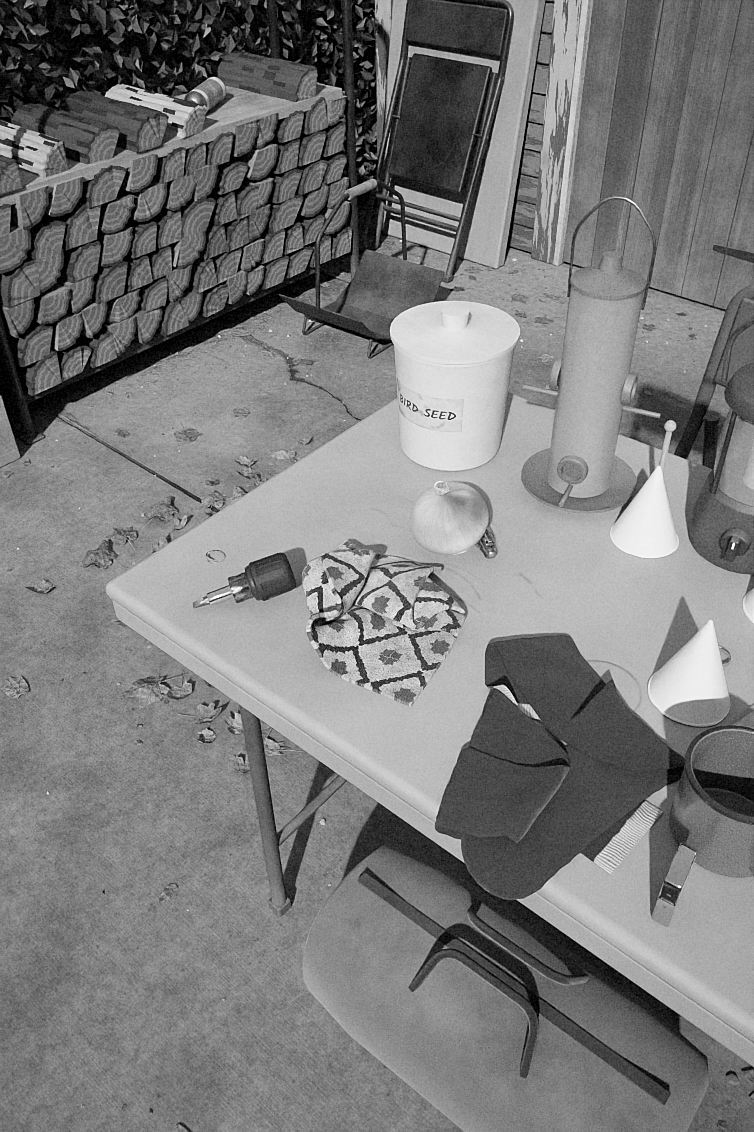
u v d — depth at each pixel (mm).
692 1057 1087
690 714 817
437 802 767
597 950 711
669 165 2889
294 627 926
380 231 3441
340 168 2945
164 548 1025
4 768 1695
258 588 929
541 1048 1080
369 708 844
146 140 2398
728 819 666
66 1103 1265
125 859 1547
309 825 1589
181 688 1830
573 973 1153
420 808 773
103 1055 1312
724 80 2661
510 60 2970
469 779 769
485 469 1126
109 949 1430
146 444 2501
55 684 1849
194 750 1716
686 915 687
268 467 2406
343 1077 1283
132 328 2610
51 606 2022
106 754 1714
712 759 740
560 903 705
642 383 2688
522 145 3107
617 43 2811
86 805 1630
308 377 2757
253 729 1176
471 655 892
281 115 2694
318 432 2528
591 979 1150
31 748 1728
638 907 693
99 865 1540
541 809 741
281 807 1618
